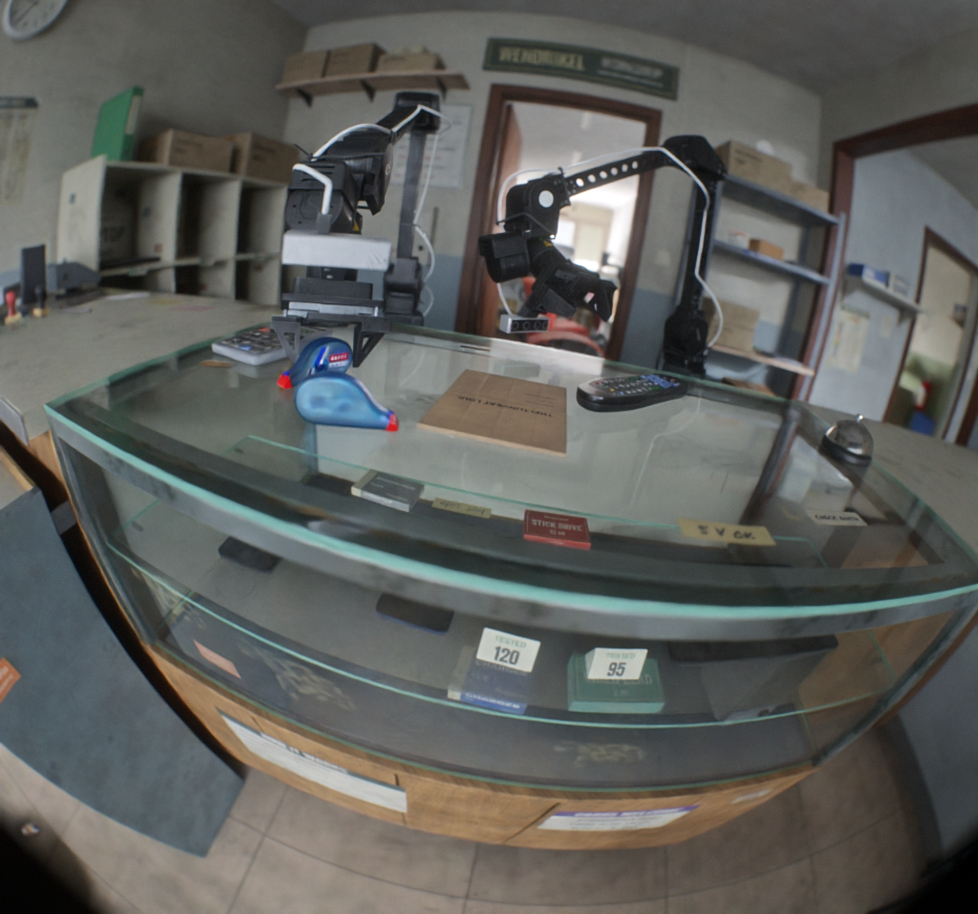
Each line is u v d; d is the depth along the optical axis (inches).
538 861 18.55
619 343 88.43
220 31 45.50
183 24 36.10
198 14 37.66
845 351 79.93
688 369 33.71
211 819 13.76
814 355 67.80
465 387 17.30
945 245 62.14
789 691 14.08
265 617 11.85
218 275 62.62
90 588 13.60
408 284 34.86
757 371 85.90
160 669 14.96
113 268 37.49
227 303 29.16
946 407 79.36
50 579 8.35
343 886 13.29
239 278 78.09
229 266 61.77
